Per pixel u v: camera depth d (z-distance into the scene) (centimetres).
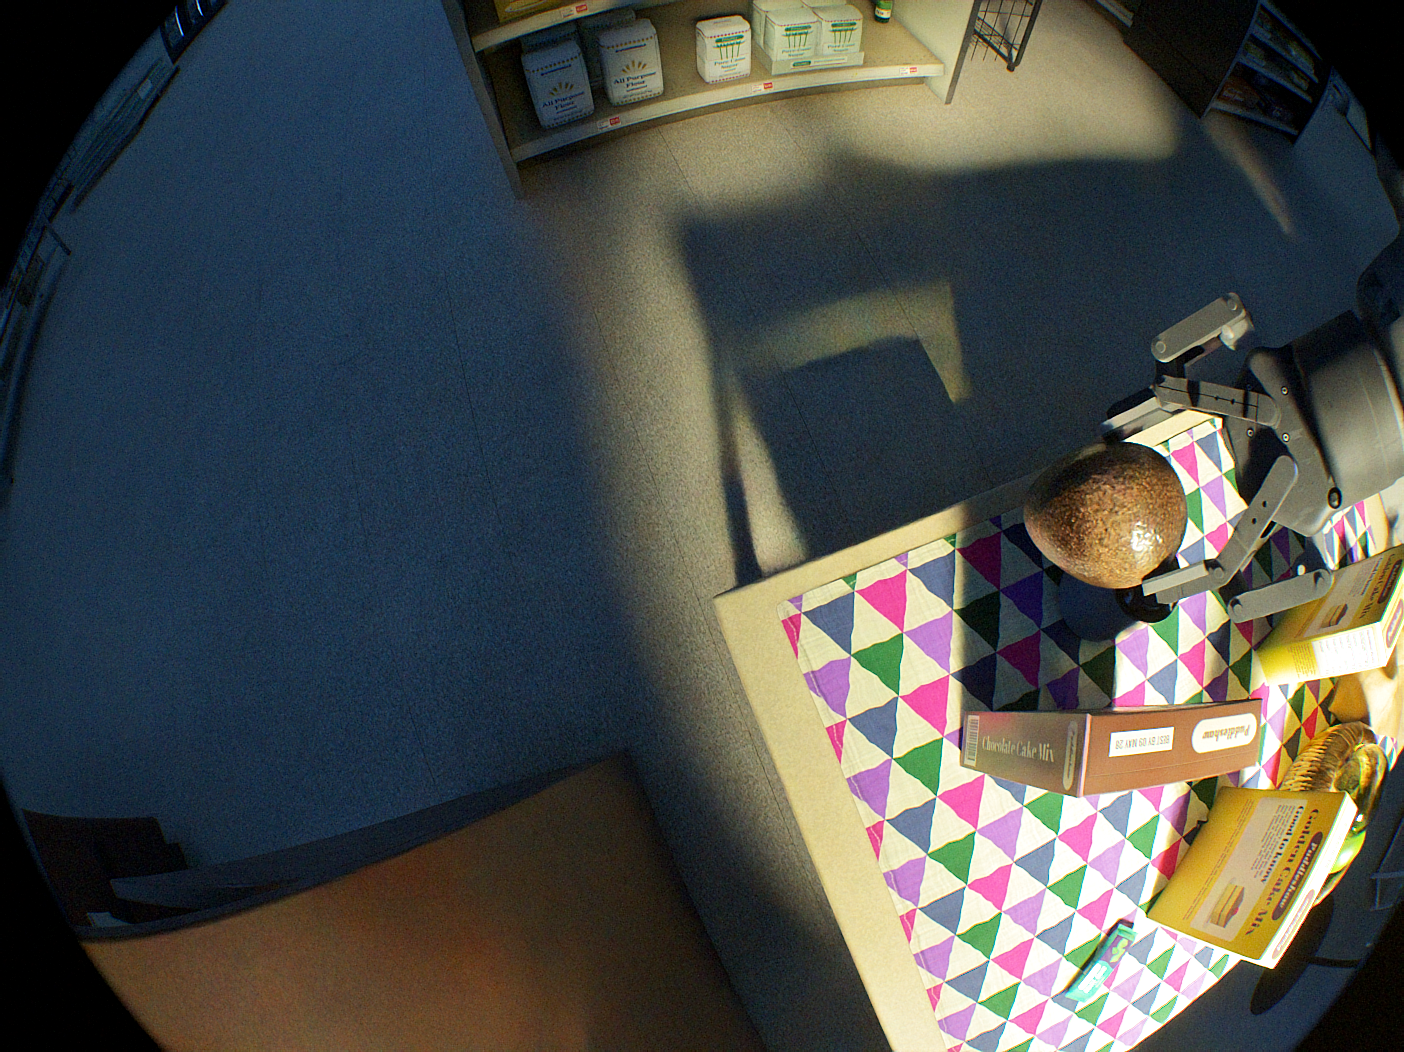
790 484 128.7
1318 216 158.4
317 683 120.2
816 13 122.1
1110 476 26.1
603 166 147.9
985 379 133.7
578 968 47.1
